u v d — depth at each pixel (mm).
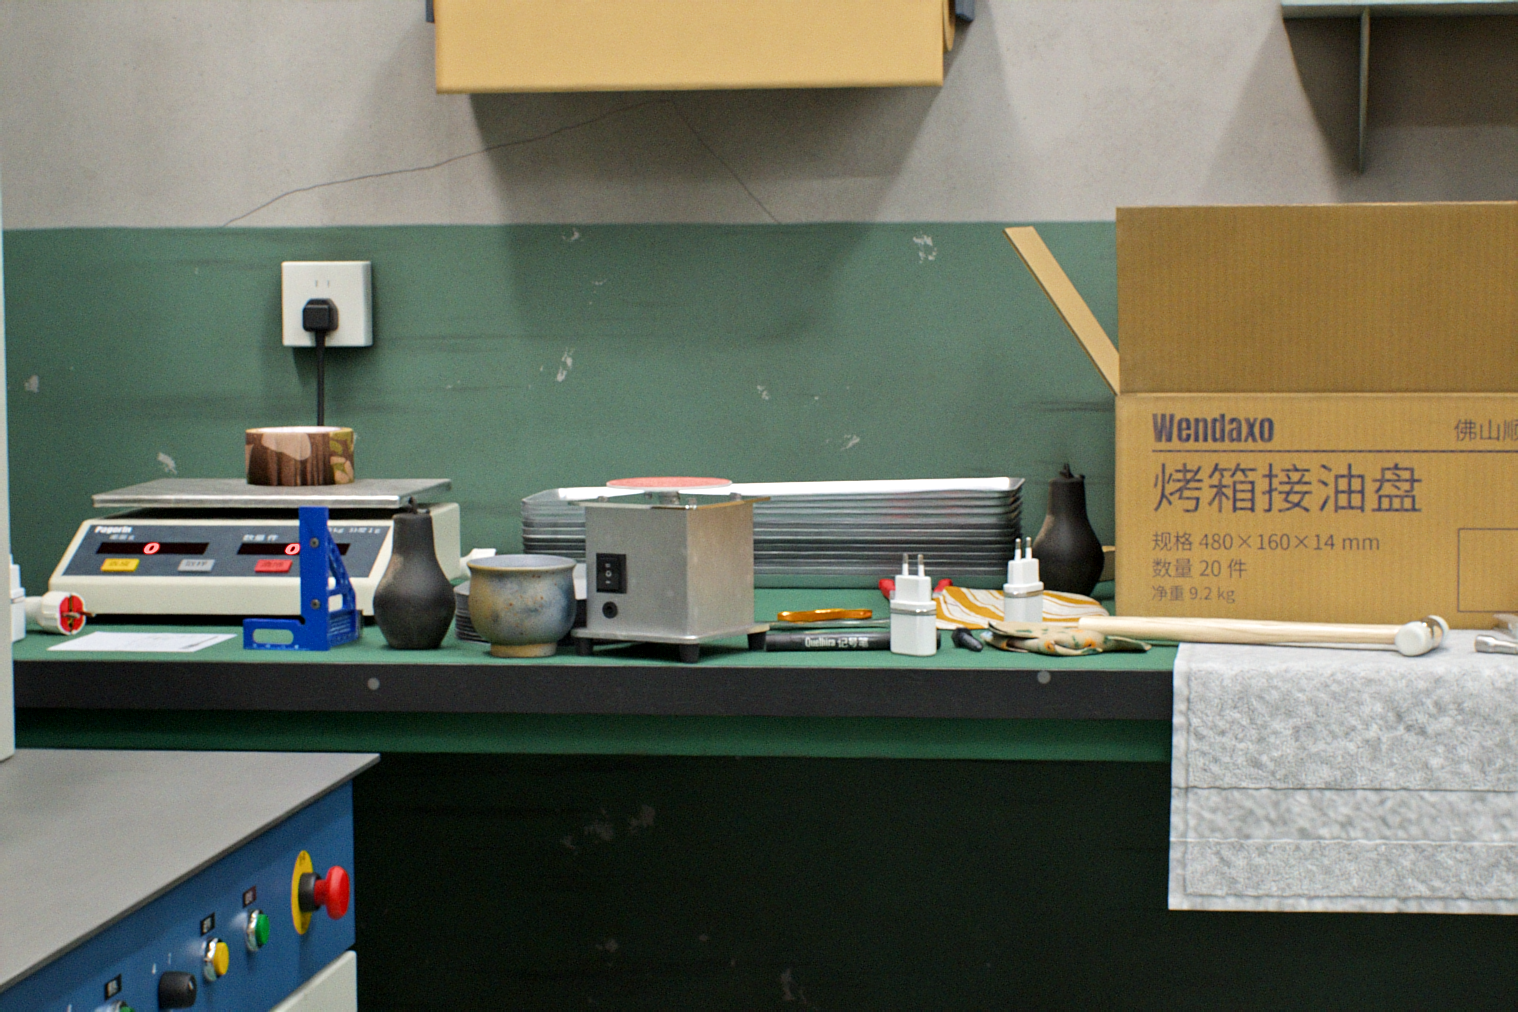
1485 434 3115
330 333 3777
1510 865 2867
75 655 3044
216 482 3515
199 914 2415
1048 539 3399
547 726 3015
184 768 2750
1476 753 2864
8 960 2040
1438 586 3131
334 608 3232
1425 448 3123
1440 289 3072
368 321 3789
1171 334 3122
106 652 3064
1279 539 3146
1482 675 2863
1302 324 3102
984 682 2921
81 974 2177
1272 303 3096
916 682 2928
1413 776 2872
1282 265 3078
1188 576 3159
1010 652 3016
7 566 2796
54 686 3025
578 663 2967
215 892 2451
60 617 3183
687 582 2958
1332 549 3141
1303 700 2880
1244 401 3140
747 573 3034
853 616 3252
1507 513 3118
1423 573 3132
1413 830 2875
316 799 2632
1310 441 3135
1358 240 3059
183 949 2380
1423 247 3056
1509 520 3119
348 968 2796
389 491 3382
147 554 3295
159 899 2328
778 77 3557
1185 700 2892
